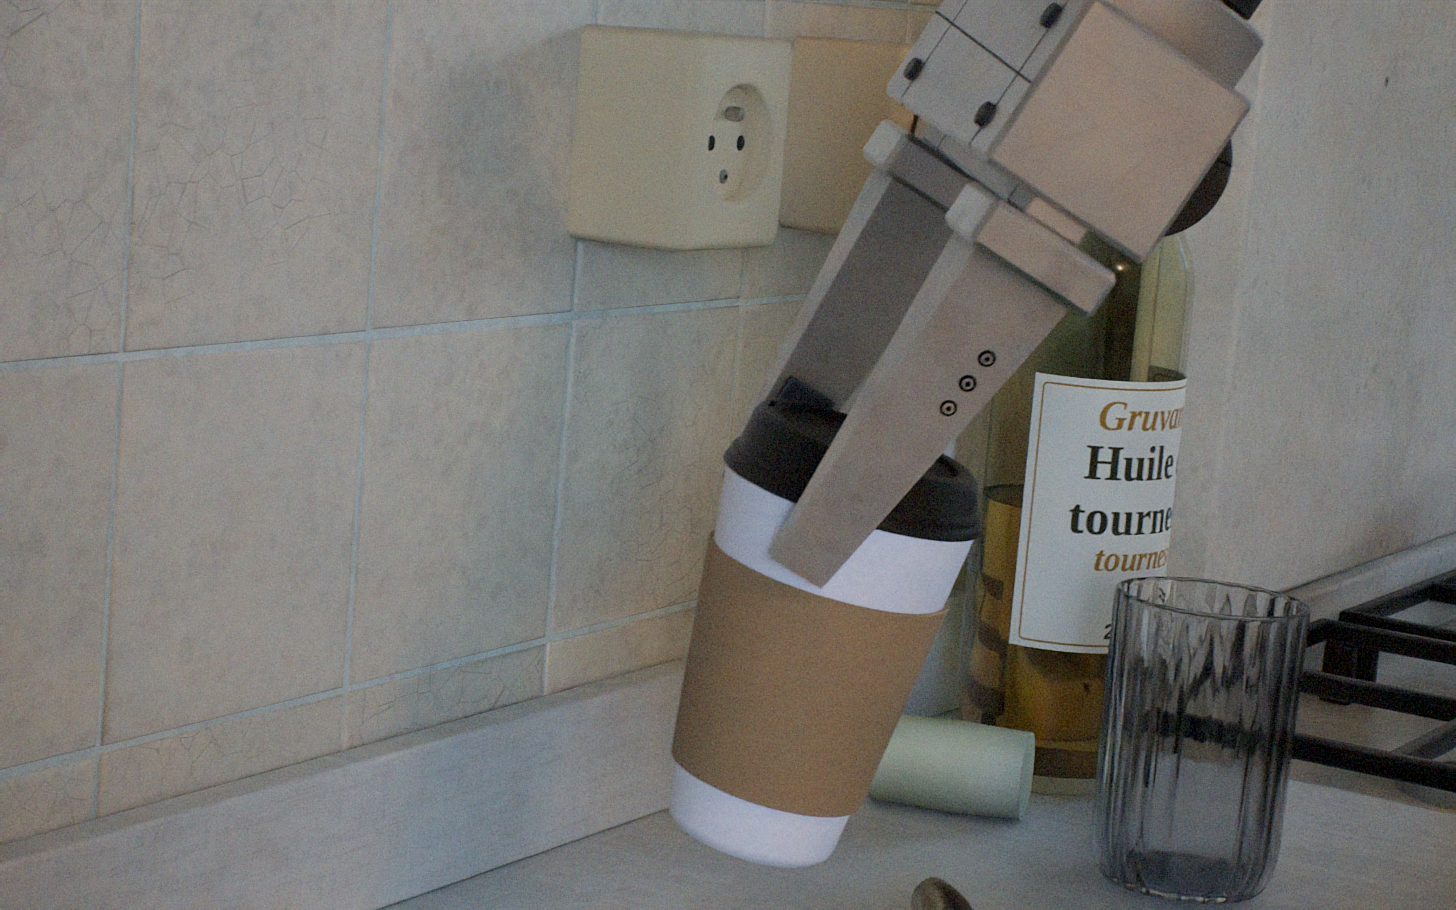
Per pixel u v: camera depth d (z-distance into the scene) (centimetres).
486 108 98.5
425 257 96.9
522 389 102.6
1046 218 71.6
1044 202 71.5
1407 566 168.2
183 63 86.0
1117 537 116.7
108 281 84.7
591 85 102.4
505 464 102.4
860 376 81.1
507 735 102.0
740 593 76.4
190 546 89.3
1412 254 154.6
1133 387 115.8
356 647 96.9
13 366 82.2
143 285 86.0
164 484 87.9
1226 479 137.5
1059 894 105.5
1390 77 147.9
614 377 107.4
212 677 91.1
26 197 81.5
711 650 77.3
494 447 101.7
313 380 93.0
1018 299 71.7
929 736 113.6
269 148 89.7
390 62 94.1
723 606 76.9
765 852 77.8
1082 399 115.6
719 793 77.6
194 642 90.1
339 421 94.4
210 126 87.4
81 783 86.8
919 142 79.8
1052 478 116.3
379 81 93.7
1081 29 70.5
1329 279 145.0
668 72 100.9
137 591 87.6
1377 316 151.5
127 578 87.2
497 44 98.5
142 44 84.5
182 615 89.5
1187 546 128.2
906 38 122.3
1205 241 126.6
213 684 91.2
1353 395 150.2
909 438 73.0
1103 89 70.9
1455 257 160.5
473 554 101.6
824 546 74.0
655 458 110.5
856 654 76.1
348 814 95.0
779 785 77.0
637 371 108.6
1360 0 142.9
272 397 91.5
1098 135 71.2
